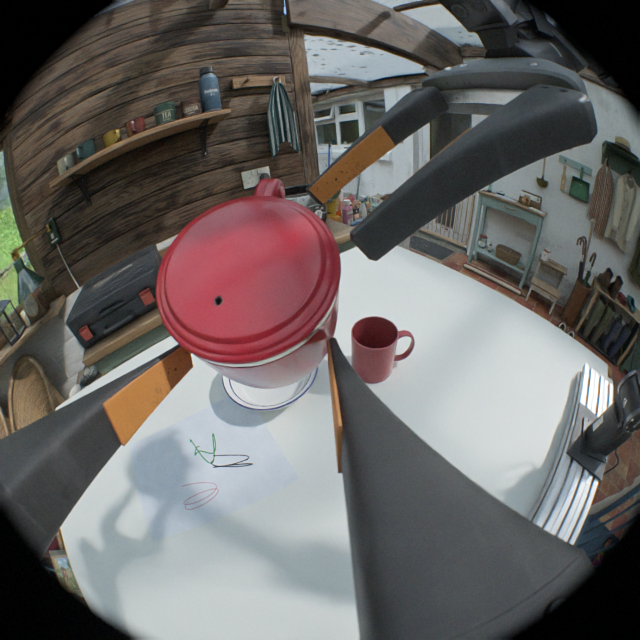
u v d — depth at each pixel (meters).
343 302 0.630
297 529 0.246
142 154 0.654
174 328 0.084
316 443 0.355
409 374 0.440
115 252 0.784
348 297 0.645
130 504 0.239
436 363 0.450
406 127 0.126
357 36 0.738
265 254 0.091
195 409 0.412
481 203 1.886
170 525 0.228
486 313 0.543
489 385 0.387
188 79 0.560
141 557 0.161
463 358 0.448
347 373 0.079
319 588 0.169
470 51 0.966
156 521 0.227
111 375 0.482
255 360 0.084
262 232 0.095
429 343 0.493
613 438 0.127
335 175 0.141
